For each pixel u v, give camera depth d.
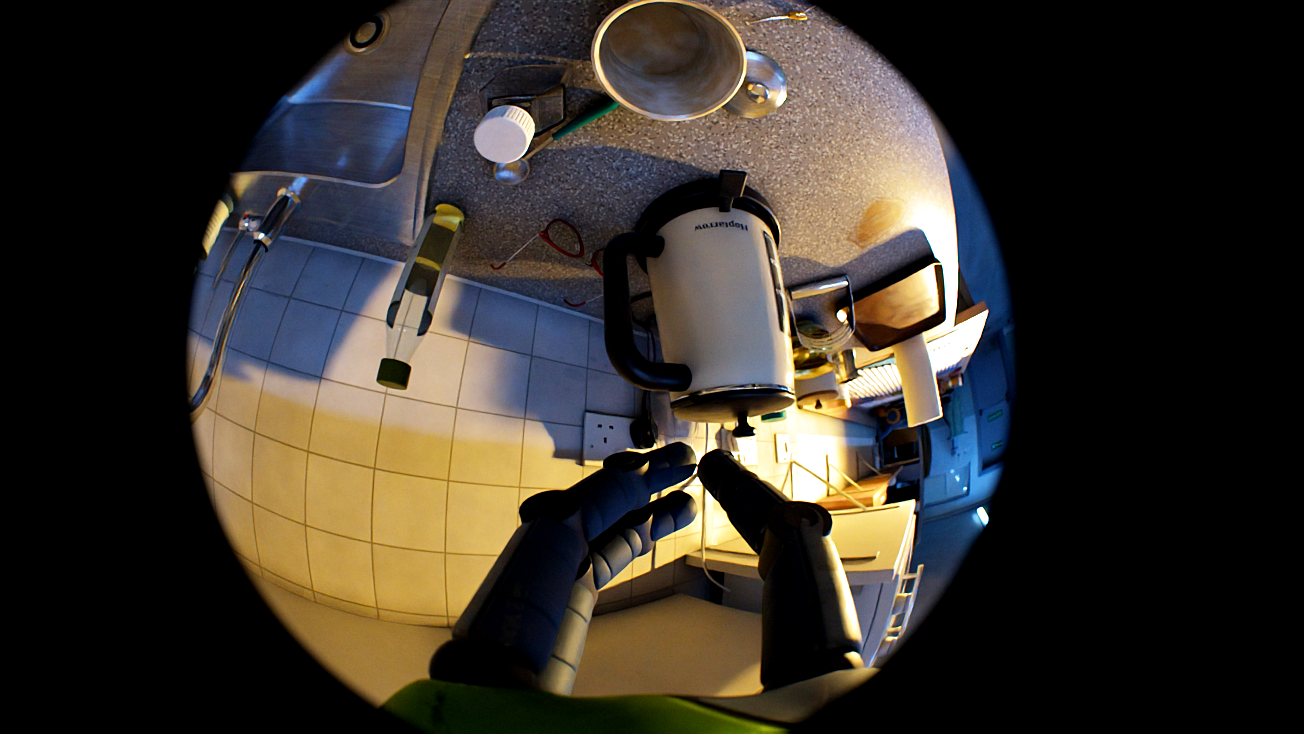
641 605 0.415
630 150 0.242
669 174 0.265
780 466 0.755
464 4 0.087
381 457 0.308
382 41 0.150
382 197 0.266
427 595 0.273
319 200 0.239
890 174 0.187
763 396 0.214
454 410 0.379
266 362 0.237
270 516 0.182
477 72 0.157
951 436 2.203
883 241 0.284
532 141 0.231
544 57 0.152
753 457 0.679
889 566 0.199
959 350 0.553
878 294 0.391
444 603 0.280
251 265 0.172
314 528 0.222
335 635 0.133
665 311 0.282
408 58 0.199
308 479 0.240
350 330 0.325
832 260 0.348
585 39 0.138
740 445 0.623
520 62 0.154
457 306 0.423
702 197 0.273
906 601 0.177
